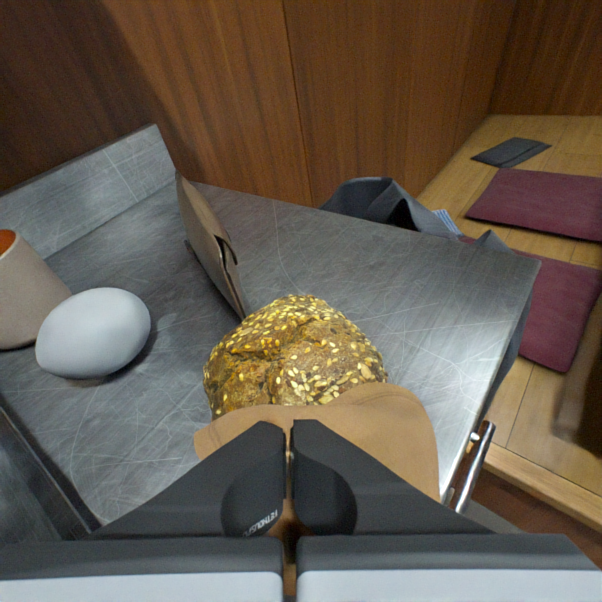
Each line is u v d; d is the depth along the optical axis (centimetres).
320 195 87.6
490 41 152.6
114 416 23.7
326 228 35.3
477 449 29.9
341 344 20.5
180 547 5.0
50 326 22.2
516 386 80.8
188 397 23.7
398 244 31.4
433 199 142.8
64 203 41.2
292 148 73.1
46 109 38.5
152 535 6.4
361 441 13.2
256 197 43.0
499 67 179.2
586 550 73.0
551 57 164.8
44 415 24.8
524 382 81.1
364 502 7.3
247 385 19.5
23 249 27.9
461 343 22.8
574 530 70.8
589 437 70.7
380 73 90.4
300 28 63.6
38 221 39.7
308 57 67.7
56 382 26.9
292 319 21.6
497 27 153.4
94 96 41.6
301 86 68.9
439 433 19.0
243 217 40.0
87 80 40.5
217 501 7.4
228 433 12.2
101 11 39.5
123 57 42.6
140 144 45.9
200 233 25.8
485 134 176.6
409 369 22.2
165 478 20.0
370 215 80.4
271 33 58.8
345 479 8.2
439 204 139.4
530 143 159.8
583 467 67.2
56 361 22.2
